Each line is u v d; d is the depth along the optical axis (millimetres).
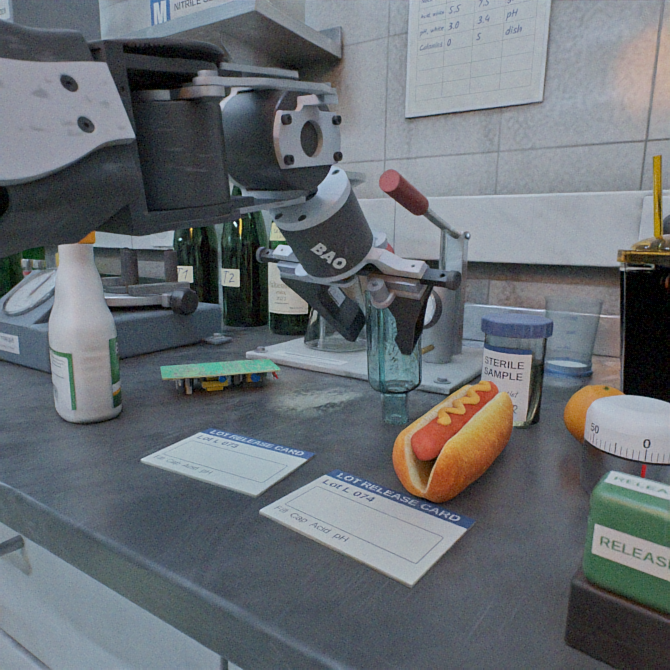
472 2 785
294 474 360
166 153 223
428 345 638
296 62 941
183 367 552
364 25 891
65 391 440
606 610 199
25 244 210
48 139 166
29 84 165
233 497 327
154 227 219
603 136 725
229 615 229
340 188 323
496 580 251
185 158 227
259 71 267
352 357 671
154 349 720
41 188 167
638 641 193
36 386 556
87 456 383
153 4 888
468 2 788
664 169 693
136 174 194
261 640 220
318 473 362
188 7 852
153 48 216
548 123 760
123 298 708
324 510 308
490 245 781
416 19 835
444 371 608
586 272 763
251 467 364
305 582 247
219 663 304
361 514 304
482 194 827
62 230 213
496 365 450
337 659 202
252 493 327
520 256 760
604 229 696
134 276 722
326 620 223
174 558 264
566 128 748
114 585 278
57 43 180
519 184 794
